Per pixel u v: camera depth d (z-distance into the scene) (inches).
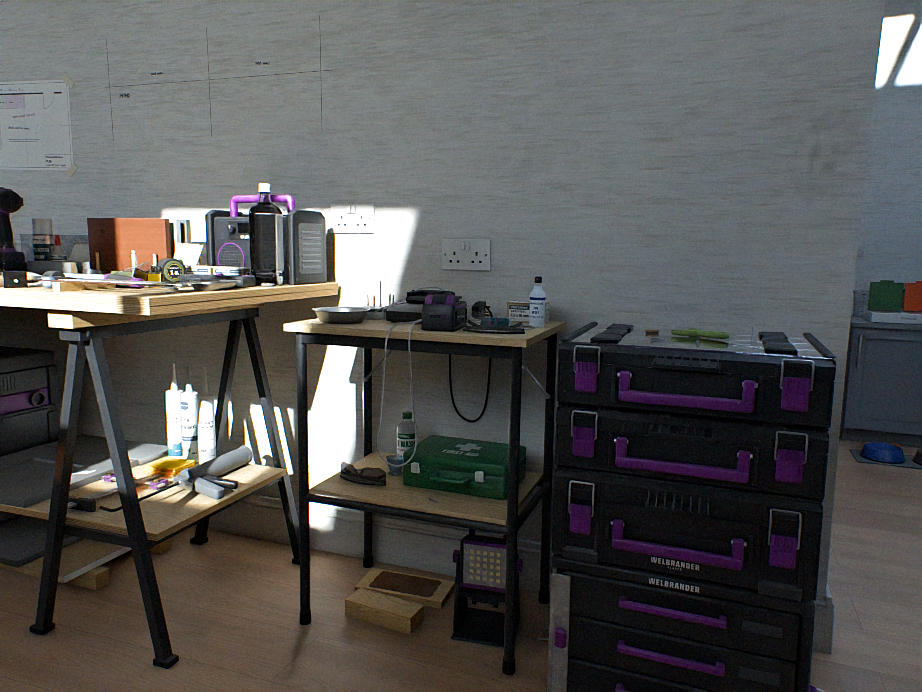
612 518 53.75
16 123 95.56
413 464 67.51
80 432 99.03
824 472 48.12
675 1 64.26
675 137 65.70
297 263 73.10
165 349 91.56
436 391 78.13
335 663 63.02
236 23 81.29
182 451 83.83
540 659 64.05
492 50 70.89
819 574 66.15
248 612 71.50
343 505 65.92
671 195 66.47
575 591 55.63
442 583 76.36
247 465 81.82
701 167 65.22
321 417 84.16
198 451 82.95
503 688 59.82
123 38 87.36
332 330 62.94
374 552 83.05
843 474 119.09
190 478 73.07
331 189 79.63
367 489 67.60
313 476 85.70
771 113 62.60
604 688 55.81
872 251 149.86
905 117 144.84
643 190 67.33
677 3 64.22
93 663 62.98
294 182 81.27
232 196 84.65
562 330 71.99
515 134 71.13
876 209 148.63
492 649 65.48
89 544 81.60
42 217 96.24
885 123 146.18
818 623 66.10
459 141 73.38
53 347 98.76
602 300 70.10
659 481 52.63
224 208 85.30
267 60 80.45
